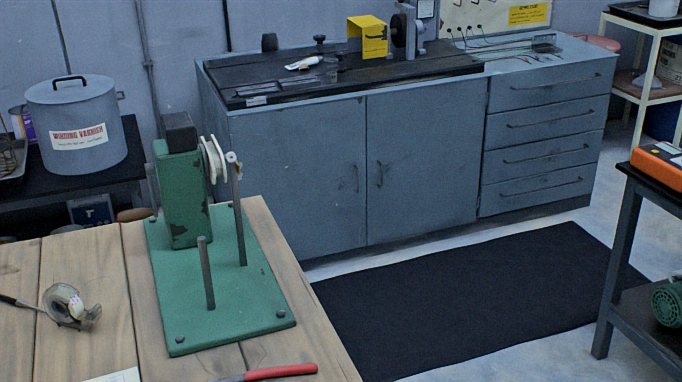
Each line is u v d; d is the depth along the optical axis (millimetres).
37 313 1095
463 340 2255
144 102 2901
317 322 1052
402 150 2519
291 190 2429
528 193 2791
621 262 1974
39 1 2581
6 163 2331
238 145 2274
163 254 1211
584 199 3005
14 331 1053
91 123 2288
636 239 2782
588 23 3531
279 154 2345
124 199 3073
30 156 2497
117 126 2397
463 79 2467
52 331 1051
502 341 2246
